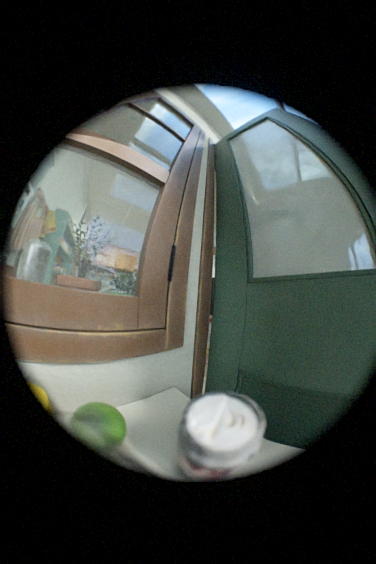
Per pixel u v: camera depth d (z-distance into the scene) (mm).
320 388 80
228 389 210
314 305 131
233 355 226
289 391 124
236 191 281
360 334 59
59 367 61
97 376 99
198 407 67
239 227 264
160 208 189
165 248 199
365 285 64
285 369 140
